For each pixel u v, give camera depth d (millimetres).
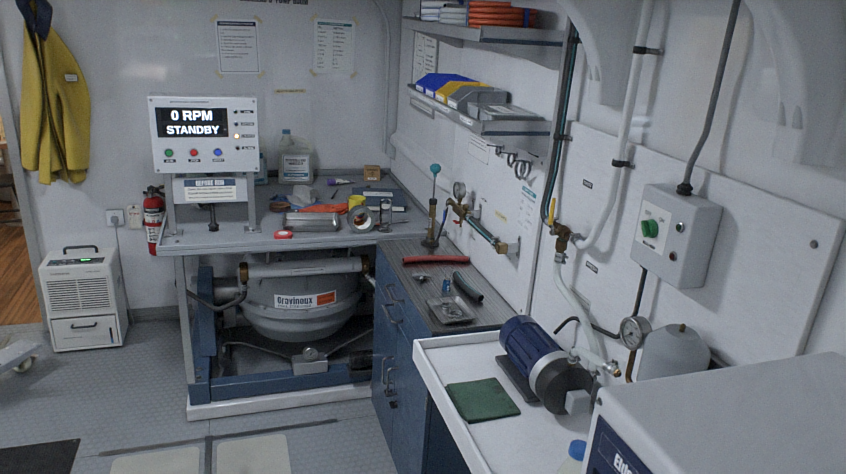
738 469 626
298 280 2768
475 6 1613
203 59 3011
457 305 1978
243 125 2318
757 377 796
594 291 1520
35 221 3052
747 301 1057
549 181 1629
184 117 2237
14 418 2593
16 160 2899
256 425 2662
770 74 994
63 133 2834
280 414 2744
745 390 765
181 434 2574
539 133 1677
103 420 2623
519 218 1904
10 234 4480
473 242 2291
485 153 2131
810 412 729
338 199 3016
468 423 1450
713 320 1137
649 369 1114
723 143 1114
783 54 849
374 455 2534
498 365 1693
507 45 1551
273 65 3125
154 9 2862
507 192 1978
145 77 2961
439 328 1836
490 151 2091
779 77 882
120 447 2475
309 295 2774
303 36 3116
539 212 1778
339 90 3278
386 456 2533
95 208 3119
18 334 3216
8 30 2712
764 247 1016
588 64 1385
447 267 2273
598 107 1491
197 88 3053
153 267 3329
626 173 1368
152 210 3100
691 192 1174
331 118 3323
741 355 1076
